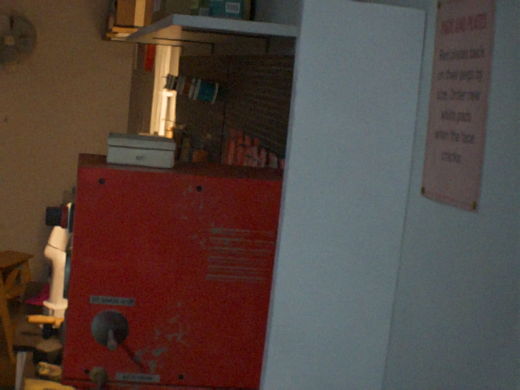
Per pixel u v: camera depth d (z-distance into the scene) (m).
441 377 0.871
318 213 1.005
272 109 1.632
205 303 1.176
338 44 0.989
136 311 1.170
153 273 1.167
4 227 6.649
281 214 1.010
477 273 0.816
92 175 1.149
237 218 1.168
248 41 2.057
